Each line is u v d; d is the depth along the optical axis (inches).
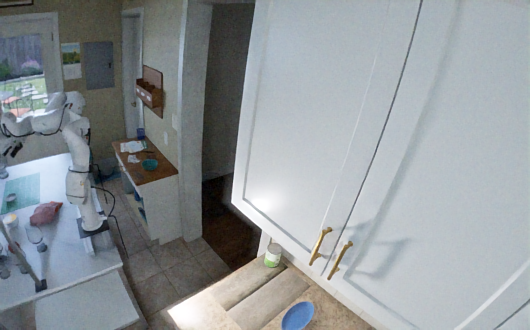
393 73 14.79
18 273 31.87
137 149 84.24
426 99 13.77
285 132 23.60
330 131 20.01
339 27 16.76
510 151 10.90
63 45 79.64
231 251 91.34
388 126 16.09
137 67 101.49
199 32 56.65
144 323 56.30
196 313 34.83
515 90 9.92
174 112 69.49
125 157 78.64
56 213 47.75
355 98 17.63
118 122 116.74
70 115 37.42
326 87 19.14
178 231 90.43
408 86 14.33
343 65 17.53
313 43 18.76
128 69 105.38
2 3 52.54
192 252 87.12
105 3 84.04
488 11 9.64
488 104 11.28
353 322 37.23
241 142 28.40
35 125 32.84
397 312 19.10
